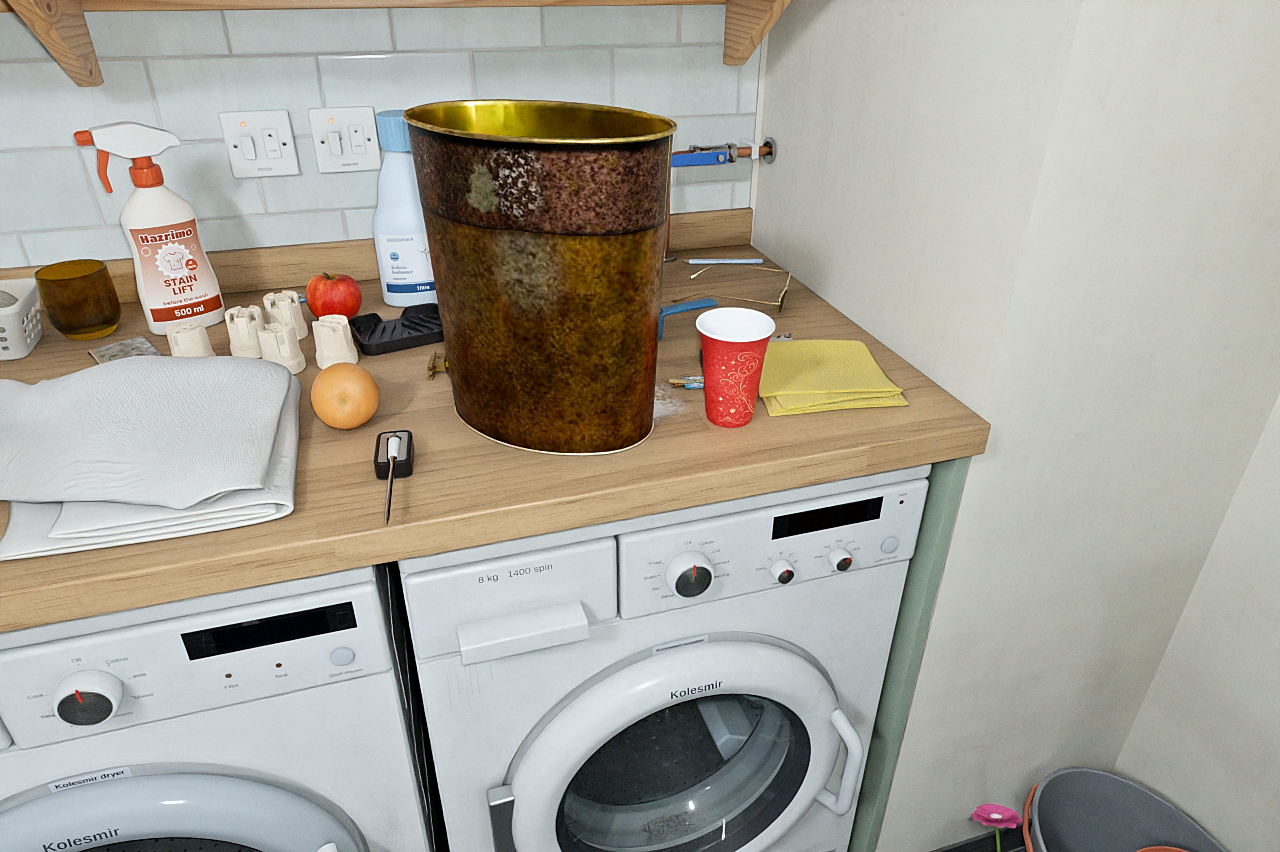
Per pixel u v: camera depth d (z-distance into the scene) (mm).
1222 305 954
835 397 916
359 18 1093
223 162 1126
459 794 990
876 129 1033
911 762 1225
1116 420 994
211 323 1091
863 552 992
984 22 830
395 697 887
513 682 928
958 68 876
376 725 897
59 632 727
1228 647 1188
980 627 1114
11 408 848
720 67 1267
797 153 1233
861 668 1111
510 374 795
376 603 814
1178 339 959
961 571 1043
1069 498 1039
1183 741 1285
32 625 667
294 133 1135
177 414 805
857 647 1086
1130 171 820
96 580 665
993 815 1050
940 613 1072
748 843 1160
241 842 863
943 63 897
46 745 785
